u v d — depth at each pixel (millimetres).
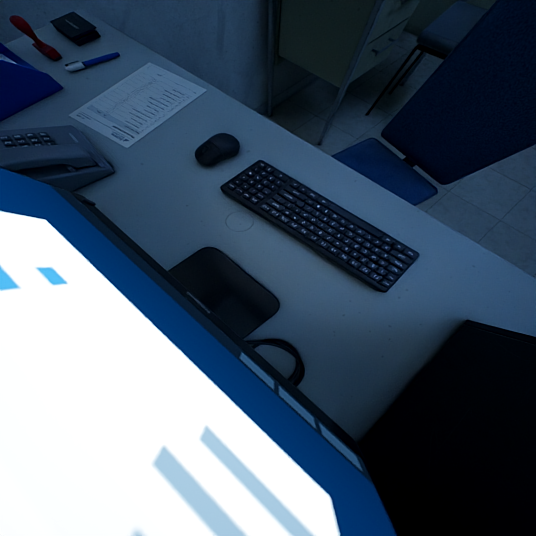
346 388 271
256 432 100
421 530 161
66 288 96
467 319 284
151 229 326
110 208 335
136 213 333
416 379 265
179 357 108
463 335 269
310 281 306
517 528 134
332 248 293
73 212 168
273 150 363
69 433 55
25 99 376
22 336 67
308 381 273
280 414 126
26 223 117
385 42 778
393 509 182
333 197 340
